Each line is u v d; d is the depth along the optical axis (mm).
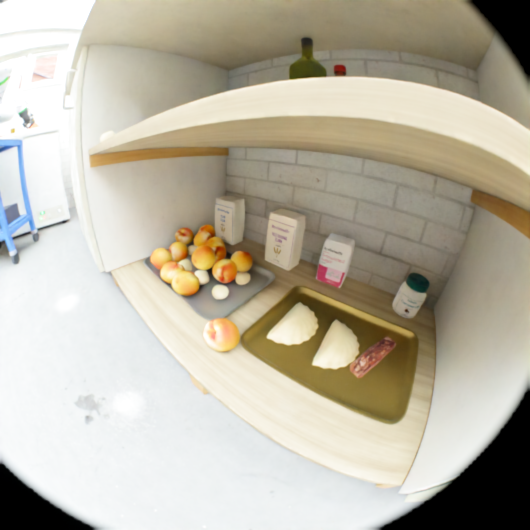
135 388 340
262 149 714
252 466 194
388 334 359
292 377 286
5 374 192
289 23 310
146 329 522
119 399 302
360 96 54
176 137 203
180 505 91
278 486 144
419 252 432
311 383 282
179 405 321
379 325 388
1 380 164
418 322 370
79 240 1042
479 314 157
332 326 401
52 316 476
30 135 849
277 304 470
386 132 67
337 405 232
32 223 918
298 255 646
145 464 170
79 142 408
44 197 1104
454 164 79
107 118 441
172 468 175
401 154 136
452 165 87
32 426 118
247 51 501
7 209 674
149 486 121
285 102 75
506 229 124
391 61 309
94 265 808
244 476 172
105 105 420
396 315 413
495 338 83
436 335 305
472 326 165
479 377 75
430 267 411
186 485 142
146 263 635
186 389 363
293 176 665
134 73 436
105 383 330
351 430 179
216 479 164
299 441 181
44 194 1098
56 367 315
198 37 399
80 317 510
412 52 242
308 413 228
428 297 424
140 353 440
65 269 745
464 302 232
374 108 52
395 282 503
